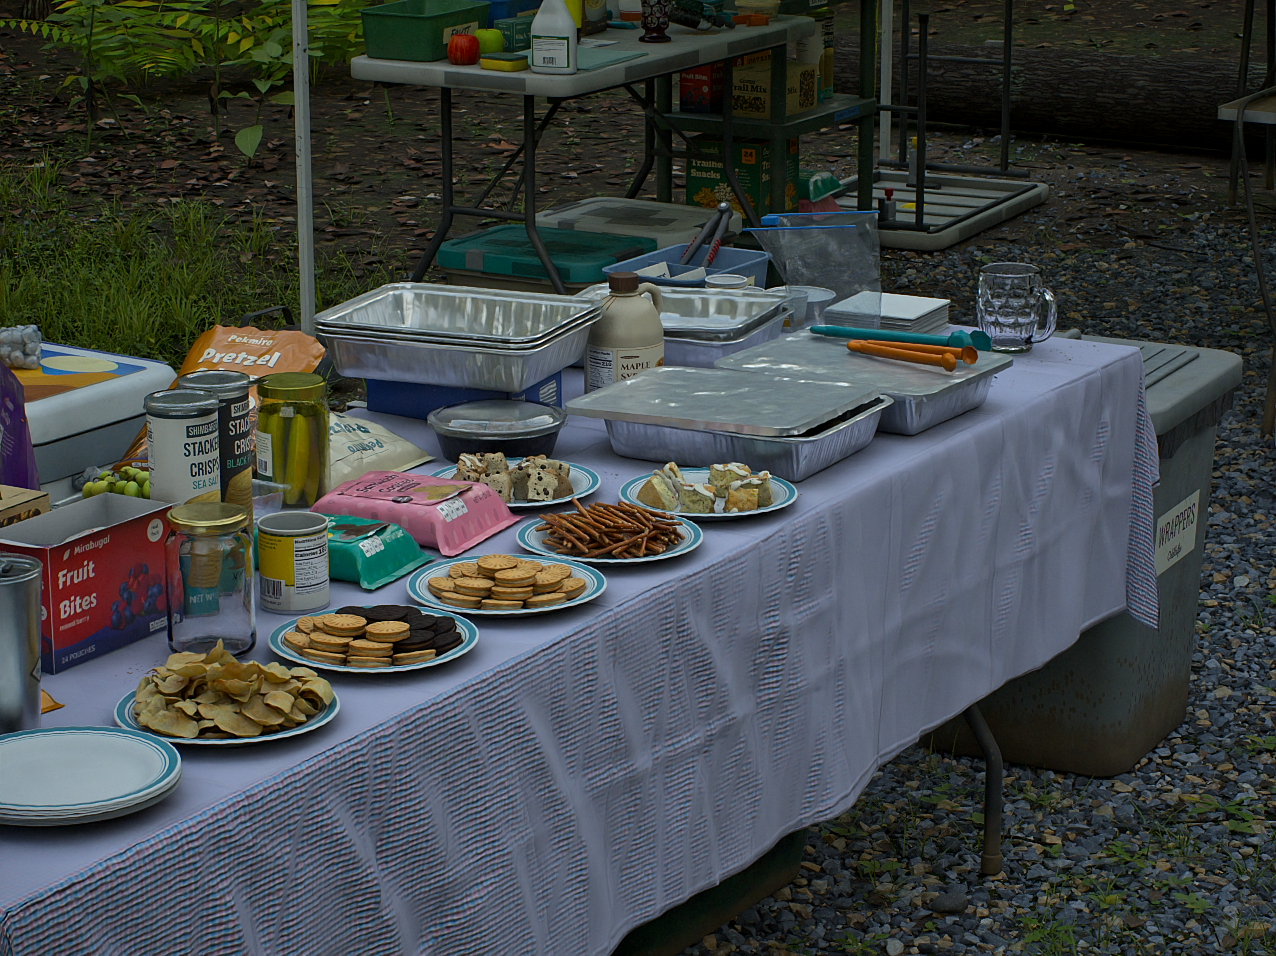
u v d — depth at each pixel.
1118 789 5.160
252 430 4.074
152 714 3.192
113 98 11.101
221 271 8.825
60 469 5.859
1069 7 13.661
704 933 4.592
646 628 3.669
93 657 3.441
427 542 3.819
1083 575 4.757
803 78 8.795
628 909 3.763
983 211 9.595
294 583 3.579
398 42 7.633
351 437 4.142
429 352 4.282
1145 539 4.889
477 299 4.498
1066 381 4.616
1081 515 4.713
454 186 10.218
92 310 8.250
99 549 3.426
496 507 3.916
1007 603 4.523
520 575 3.597
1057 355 4.767
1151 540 4.890
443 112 7.733
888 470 4.162
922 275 8.959
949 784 5.152
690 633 3.755
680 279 4.933
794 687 3.994
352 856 3.226
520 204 9.911
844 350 4.506
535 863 3.531
